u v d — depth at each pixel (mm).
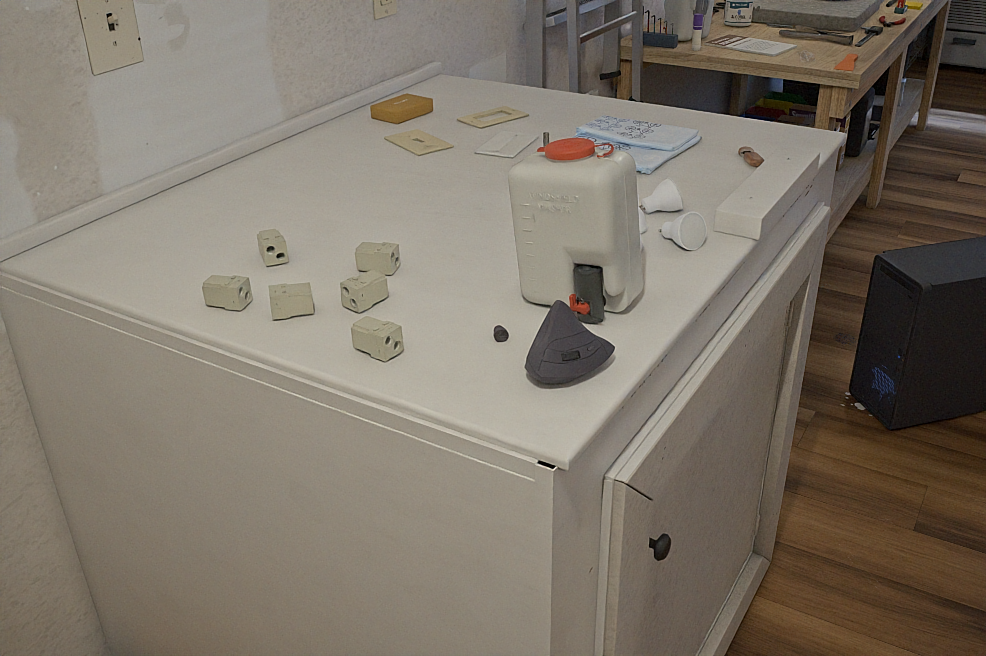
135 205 1402
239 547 1208
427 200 1388
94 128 1335
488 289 1137
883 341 2368
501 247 1240
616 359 992
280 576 1186
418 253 1230
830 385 2592
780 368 1666
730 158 1517
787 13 2864
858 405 2503
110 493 1336
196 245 1270
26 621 1438
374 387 956
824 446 2353
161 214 1368
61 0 1240
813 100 4070
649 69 3040
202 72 1477
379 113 1723
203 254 1244
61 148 1297
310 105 1713
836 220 3185
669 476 1106
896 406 2352
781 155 1432
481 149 1565
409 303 1111
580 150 1000
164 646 1472
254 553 1195
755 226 1235
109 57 1321
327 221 1329
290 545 1141
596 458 943
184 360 1087
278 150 1601
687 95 3404
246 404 1059
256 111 1599
